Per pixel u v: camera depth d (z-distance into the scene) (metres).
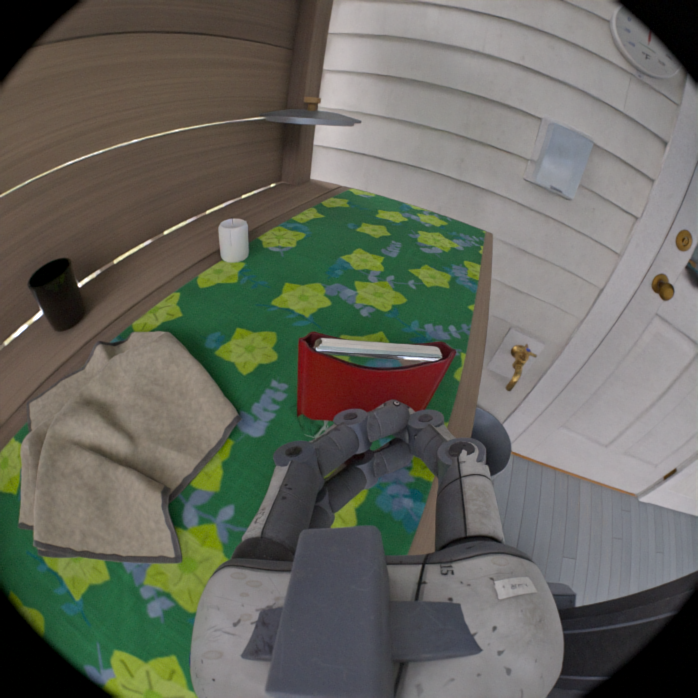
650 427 0.788
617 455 0.935
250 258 0.387
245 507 0.173
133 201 0.341
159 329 0.273
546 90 0.448
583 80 0.382
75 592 0.093
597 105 0.406
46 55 0.108
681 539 0.739
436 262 0.451
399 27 0.479
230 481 0.184
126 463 0.172
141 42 0.202
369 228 0.506
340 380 0.190
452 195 0.716
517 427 1.061
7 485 0.119
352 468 0.137
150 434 0.193
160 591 0.118
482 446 0.112
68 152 0.211
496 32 0.405
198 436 0.201
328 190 0.648
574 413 0.951
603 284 0.643
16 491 0.120
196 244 0.405
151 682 0.069
